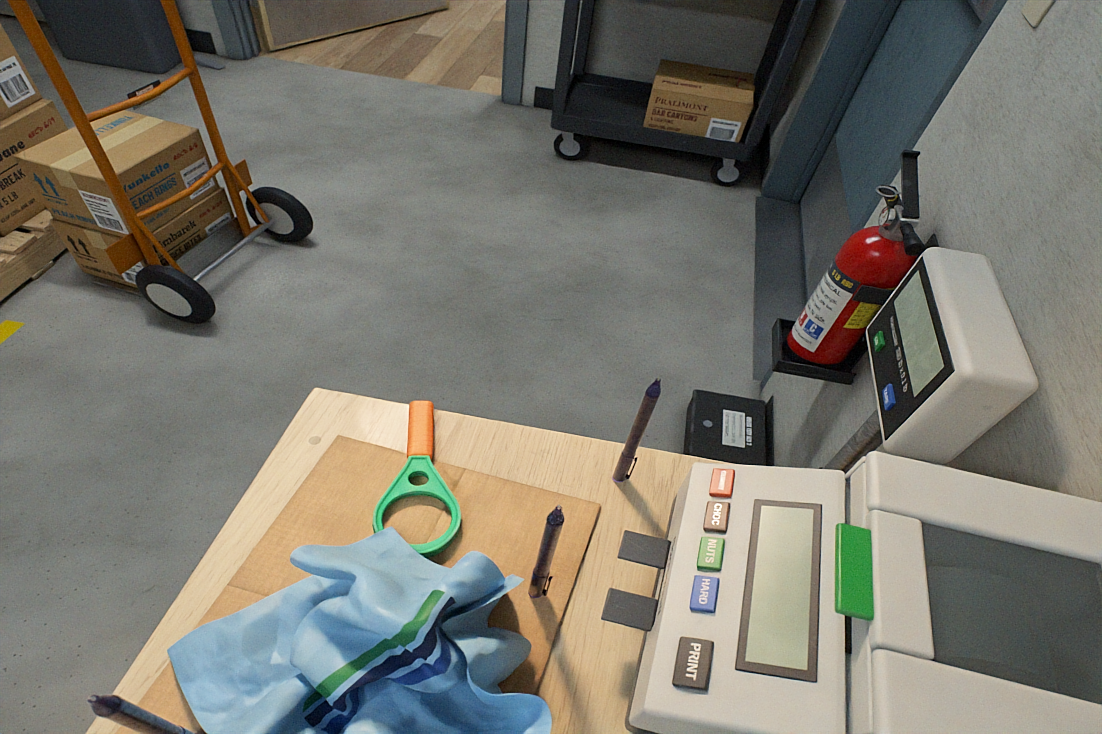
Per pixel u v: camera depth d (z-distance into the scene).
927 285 0.715
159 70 2.763
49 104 1.841
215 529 1.405
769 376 1.779
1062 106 0.796
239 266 1.990
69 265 1.923
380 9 3.285
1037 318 0.738
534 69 2.762
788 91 2.546
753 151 2.412
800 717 0.338
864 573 0.360
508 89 2.836
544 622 0.452
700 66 2.523
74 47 2.730
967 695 0.318
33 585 1.291
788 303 2.109
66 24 2.656
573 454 0.557
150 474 1.480
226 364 1.722
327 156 2.459
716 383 1.840
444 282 2.027
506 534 0.496
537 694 0.424
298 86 2.820
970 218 0.939
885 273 1.013
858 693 0.334
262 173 2.342
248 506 0.496
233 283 1.936
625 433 1.688
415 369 1.771
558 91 2.346
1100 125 0.721
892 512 0.389
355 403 0.573
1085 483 0.611
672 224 2.362
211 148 2.423
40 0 2.593
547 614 0.457
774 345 1.246
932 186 1.087
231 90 2.739
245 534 0.480
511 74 2.781
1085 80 0.767
